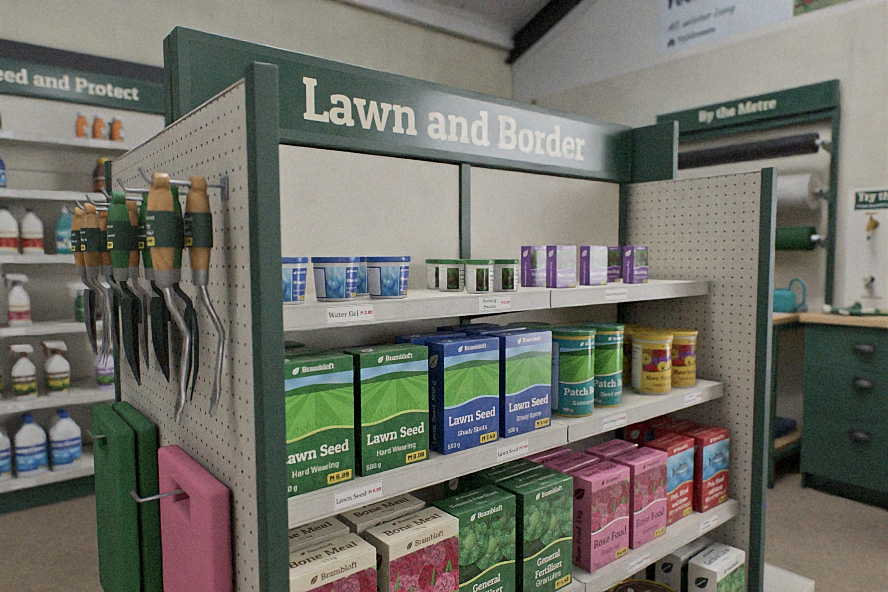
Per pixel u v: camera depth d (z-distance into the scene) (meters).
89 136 3.249
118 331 1.303
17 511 2.793
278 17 3.897
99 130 3.044
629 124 4.376
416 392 1.025
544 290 1.255
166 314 0.988
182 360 0.779
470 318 1.468
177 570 0.945
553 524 1.191
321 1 4.079
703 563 1.538
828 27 3.358
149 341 1.179
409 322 1.386
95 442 1.272
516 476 1.239
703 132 3.889
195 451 0.972
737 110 3.689
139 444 1.128
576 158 1.690
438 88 1.374
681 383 1.594
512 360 1.167
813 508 2.776
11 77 3.005
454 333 1.204
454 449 1.084
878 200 3.132
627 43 4.356
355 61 4.265
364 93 1.254
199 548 0.845
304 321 0.919
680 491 1.524
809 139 3.249
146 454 1.133
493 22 5.003
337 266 0.987
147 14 3.417
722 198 1.648
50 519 2.706
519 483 1.188
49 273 3.168
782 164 3.580
